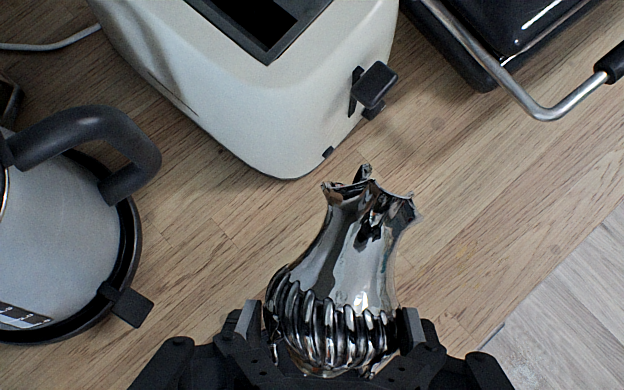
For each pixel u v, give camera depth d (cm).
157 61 50.2
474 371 23.1
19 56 62.6
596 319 147.0
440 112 62.4
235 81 42.5
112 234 53.3
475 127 62.1
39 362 55.6
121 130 42.3
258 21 48.8
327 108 47.0
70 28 63.5
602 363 144.6
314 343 26.6
